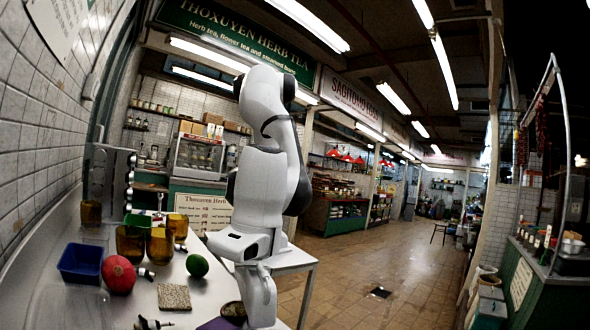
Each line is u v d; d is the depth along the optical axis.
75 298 0.170
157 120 3.090
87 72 0.449
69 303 0.149
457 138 6.972
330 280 2.126
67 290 0.171
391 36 2.713
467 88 2.292
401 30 2.499
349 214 4.307
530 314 0.346
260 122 0.509
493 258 1.314
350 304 1.649
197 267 0.414
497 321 0.557
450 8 1.156
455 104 1.660
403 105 3.930
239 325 0.301
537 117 0.653
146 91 2.882
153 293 0.308
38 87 0.166
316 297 1.740
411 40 2.649
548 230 0.515
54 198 0.320
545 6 0.655
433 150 7.966
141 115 2.879
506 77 1.788
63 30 0.180
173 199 1.951
